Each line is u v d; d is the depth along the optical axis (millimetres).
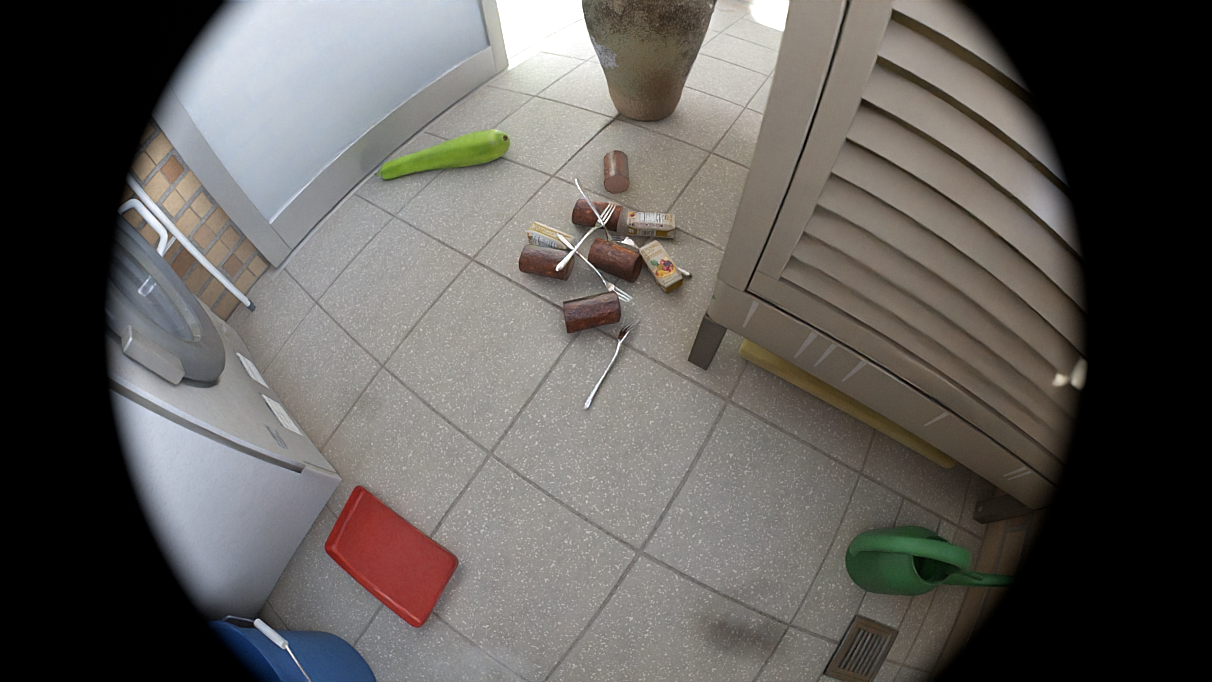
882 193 285
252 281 893
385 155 1079
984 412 357
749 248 439
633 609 546
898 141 244
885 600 494
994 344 293
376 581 561
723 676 473
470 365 761
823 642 478
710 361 698
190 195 609
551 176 997
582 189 819
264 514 469
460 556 594
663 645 512
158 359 284
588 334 781
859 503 592
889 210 302
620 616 541
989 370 319
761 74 1251
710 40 1402
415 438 695
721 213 913
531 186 981
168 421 282
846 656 453
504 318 806
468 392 736
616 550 596
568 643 521
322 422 711
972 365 331
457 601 555
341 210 1003
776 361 700
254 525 451
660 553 589
